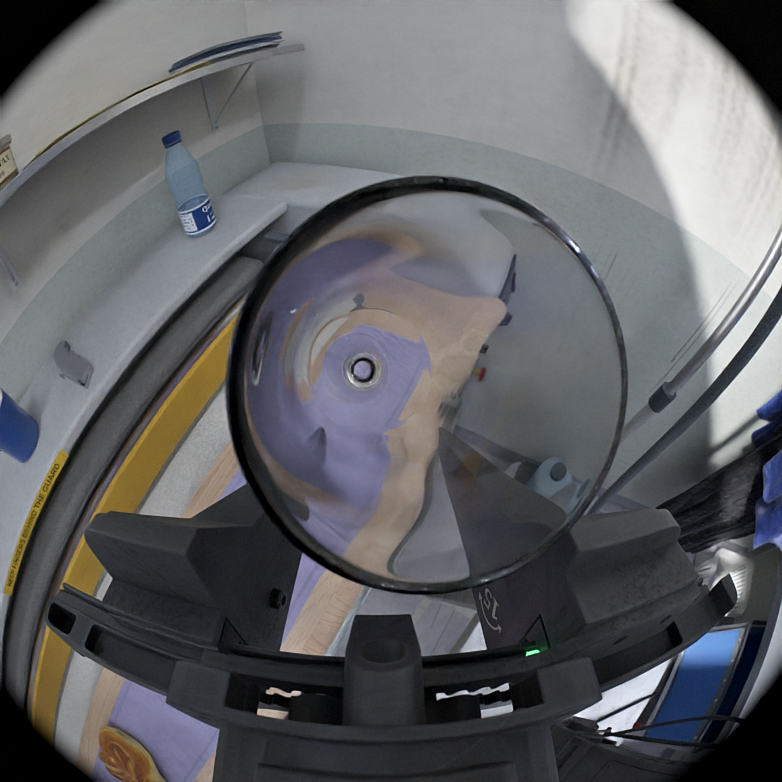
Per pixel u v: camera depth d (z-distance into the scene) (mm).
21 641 230
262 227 571
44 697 137
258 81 553
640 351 711
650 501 1164
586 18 208
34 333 386
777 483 320
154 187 513
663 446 438
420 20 343
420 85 473
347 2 332
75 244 406
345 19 372
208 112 510
